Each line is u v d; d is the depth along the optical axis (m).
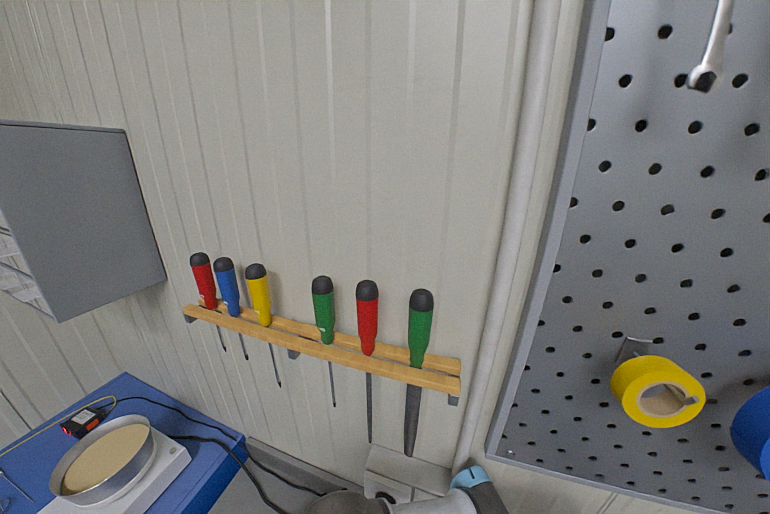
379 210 0.273
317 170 0.281
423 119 0.230
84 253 0.333
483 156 0.224
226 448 0.533
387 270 0.293
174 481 0.469
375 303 0.263
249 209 0.332
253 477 0.516
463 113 0.218
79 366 0.621
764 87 0.136
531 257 0.238
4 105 0.459
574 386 0.244
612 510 0.305
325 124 0.261
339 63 0.236
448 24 0.199
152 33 0.294
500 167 0.222
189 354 0.531
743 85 0.141
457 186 0.239
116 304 0.586
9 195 0.259
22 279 0.323
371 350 0.285
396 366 0.274
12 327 0.499
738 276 0.171
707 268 0.177
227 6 0.252
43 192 0.287
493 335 0.254
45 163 0.285
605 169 0.196
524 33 0.185
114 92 0.350
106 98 0.360
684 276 0.184
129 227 0.387
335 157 0.269
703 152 0.157
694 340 0.195
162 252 0.436
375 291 0.259
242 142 0.302
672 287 0.189
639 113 0.163
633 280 0.197
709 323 0.187
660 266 0.188
